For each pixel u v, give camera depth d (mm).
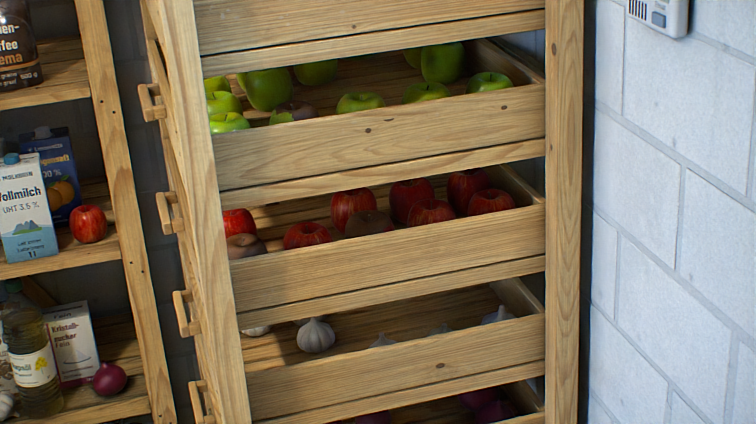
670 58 1134
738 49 1006
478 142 1348
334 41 1242
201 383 1726
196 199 1235
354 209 1482
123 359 2226
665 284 1235
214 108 1372
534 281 1658
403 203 1503
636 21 1193
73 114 2203
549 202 1391
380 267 1382
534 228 1422
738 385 1113
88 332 2097
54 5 2107
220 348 1322
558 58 1288
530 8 1295
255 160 1277
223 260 1275
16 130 2184
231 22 1203
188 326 1559
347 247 1358
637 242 1290
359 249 1364
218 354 1324
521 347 1495
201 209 1242
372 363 1438
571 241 1399
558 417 1514
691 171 1133
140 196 2314
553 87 1312
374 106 1333
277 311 1364
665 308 1246
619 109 1272
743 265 1063
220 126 1291
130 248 1914
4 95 1774
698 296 1166
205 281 1280
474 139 1345
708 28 1050
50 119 2194
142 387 2115
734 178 1053
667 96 1154
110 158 1838
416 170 1337
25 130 2189
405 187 1506
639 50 1198
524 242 1427
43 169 1964
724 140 1058
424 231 1379
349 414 1458
